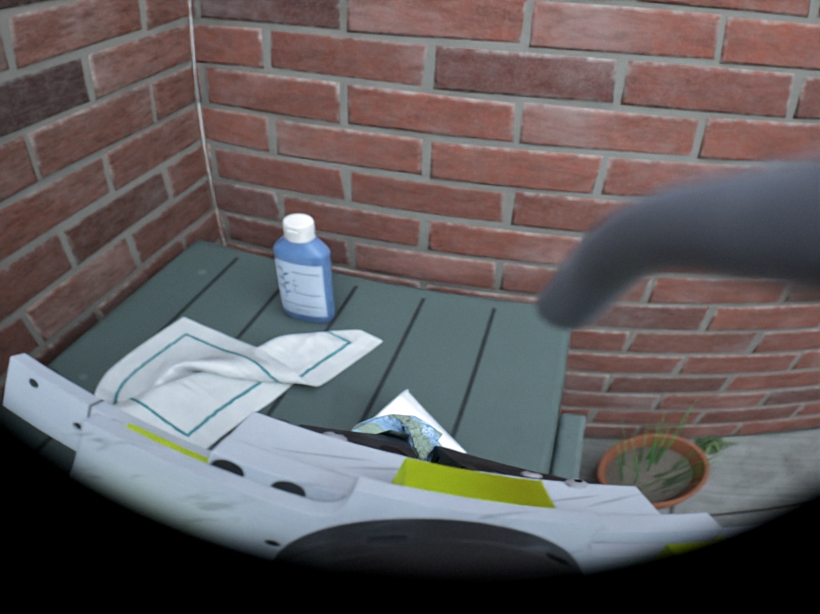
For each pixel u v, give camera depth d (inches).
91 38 22.25
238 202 32.82
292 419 16.54
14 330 15.69
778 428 30.99
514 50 26.77
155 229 27.28
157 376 17.41
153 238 27.03
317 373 19.63
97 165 22.95
